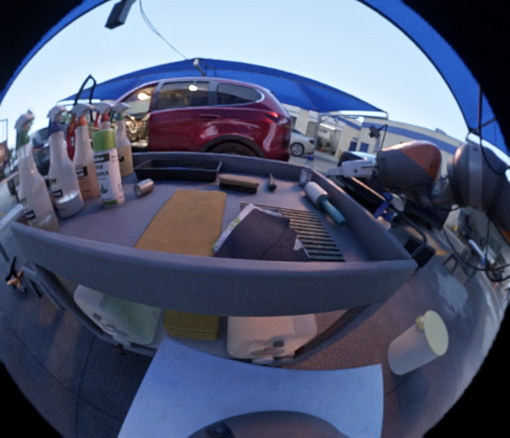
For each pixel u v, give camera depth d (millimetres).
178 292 175
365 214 342
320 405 125
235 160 658
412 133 4990
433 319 427
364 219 344
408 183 261
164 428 82
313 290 181
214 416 115
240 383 162
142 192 400
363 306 254
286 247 271
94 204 349
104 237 255
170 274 156
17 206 607
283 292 178
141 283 168
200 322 499
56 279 280
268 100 1652
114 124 1907
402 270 183
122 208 349
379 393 111
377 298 226
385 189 2228
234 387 156
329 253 303
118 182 338
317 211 461
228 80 1581
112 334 441
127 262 148
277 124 1752
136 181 505
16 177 1380
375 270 174
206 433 82
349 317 286
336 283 177
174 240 274
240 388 156
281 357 502
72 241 142
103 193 318
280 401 139
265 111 1653
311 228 374
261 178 650
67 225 257
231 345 384
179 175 519
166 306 197
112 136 273
